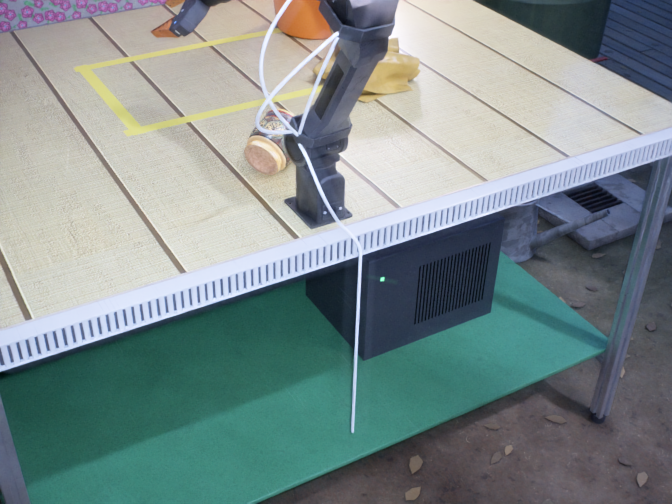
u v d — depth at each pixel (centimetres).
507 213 274.5
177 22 148.2
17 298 125.7
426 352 213.0
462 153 163.0
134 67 191.3
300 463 184.1
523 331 220.0
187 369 206.4
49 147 161.8
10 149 160.9
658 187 186.1
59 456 184.0
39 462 182.5
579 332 220.1
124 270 131.7
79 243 137.1
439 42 206.2
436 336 217.9
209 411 195.6
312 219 143.1
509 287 234.6
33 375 203.6
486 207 153.8
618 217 298.9
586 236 289.1
